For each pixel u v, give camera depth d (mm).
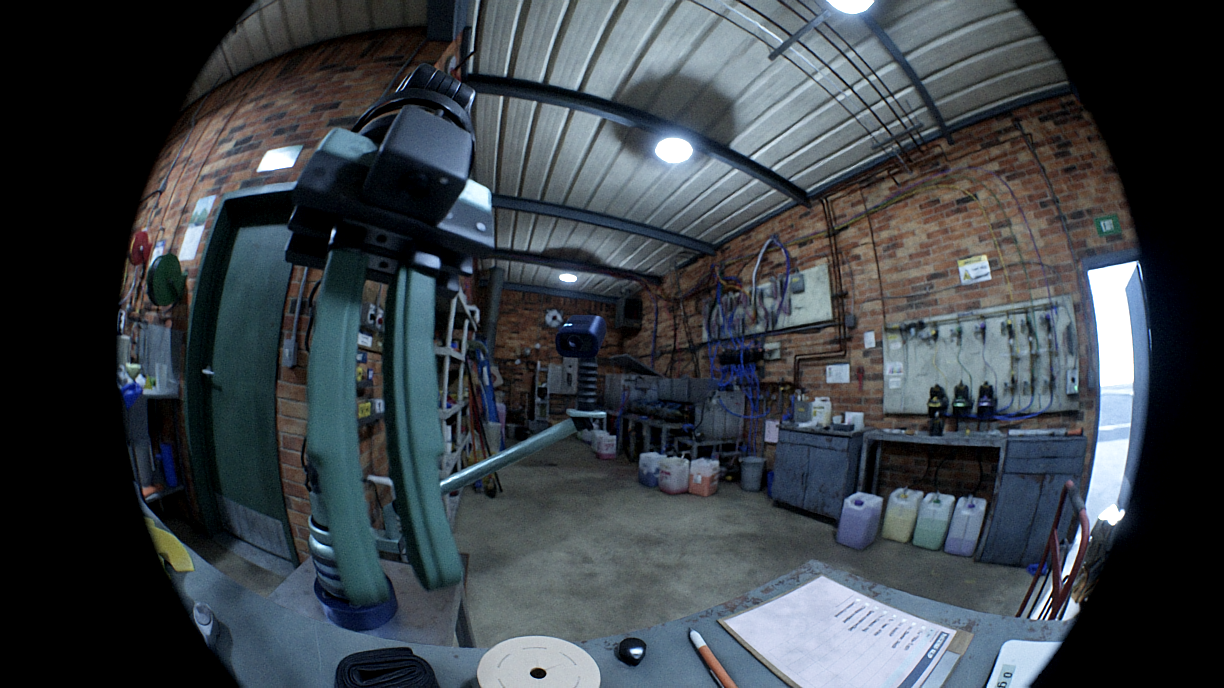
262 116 537
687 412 4285
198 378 491
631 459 4755
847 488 2085
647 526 2406
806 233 3249
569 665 183
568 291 7981
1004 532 747
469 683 167
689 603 1337
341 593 254
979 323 1425
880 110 1598
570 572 1613
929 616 190
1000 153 934
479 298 7023
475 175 3139
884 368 2281
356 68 862
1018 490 753
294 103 674
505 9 1111
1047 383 780
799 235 3351
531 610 1183
